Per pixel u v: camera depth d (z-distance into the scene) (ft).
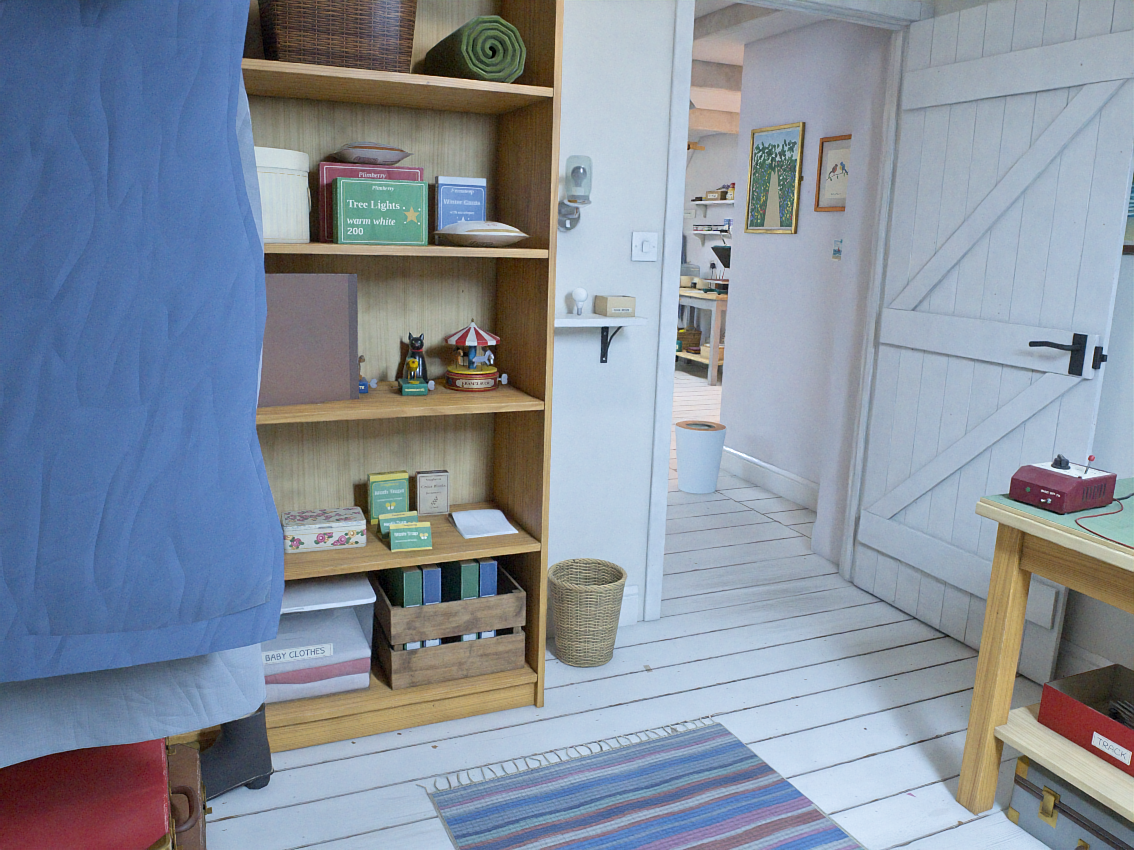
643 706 7.857
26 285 2.852
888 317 9.902
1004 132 8.402
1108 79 7.334
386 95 6.843
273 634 3.512
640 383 9.009
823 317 13.411
